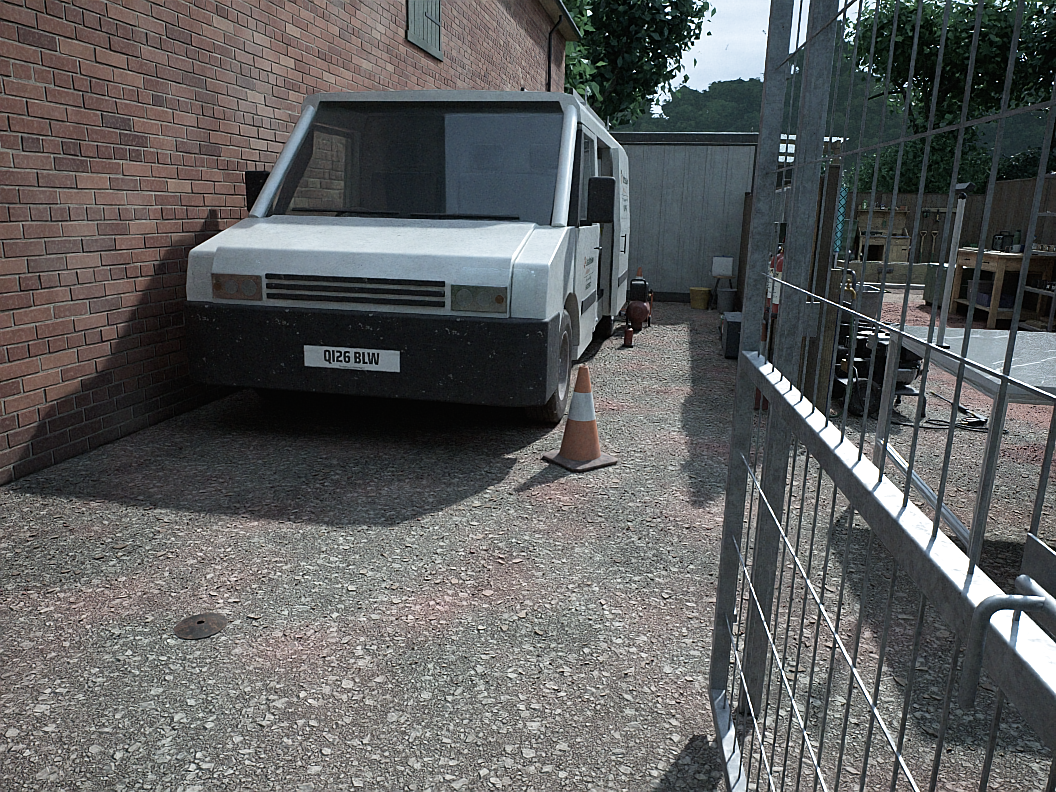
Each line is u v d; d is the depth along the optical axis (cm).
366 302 382.4
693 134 1042.0
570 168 444.4
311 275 384.9
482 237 401.9
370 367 385.4
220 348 399.3
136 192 409.8
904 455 416.6
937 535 72.9
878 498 82.2
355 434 429.6
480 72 1052.0
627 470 381.4
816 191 165.4
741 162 1039.8
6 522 302.8
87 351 383.0
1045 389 237.2
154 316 430.8
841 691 208.3
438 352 376.6
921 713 199.8
